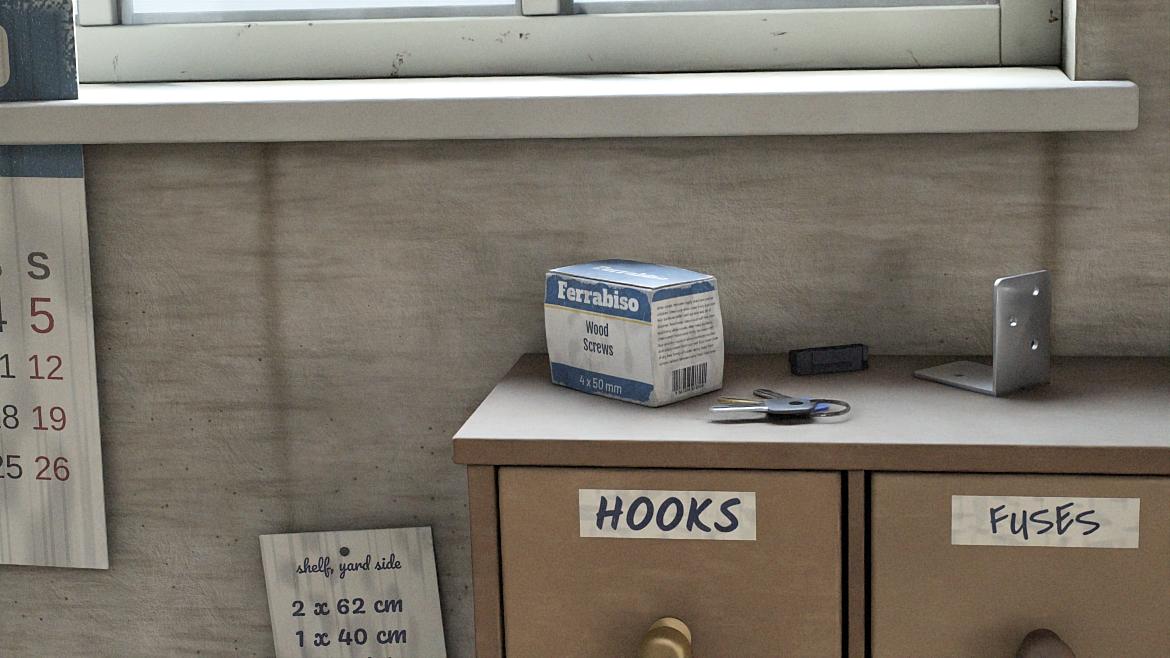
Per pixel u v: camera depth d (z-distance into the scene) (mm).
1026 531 903
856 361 1043
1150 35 1022
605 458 926
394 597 1145
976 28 1127
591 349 1003
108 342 1153
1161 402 958
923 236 1063
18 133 1102
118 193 1132
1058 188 1046
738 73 1141
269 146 1112
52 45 1105
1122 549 898
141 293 1143
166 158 1123
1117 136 1035
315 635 1158
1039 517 900
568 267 1027
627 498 930
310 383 1138
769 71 1148
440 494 1140
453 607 1154
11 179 1126
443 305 1115
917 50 1135
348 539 1141
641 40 1160
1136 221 1043
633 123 1045
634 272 1013
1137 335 1056
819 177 1065
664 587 937
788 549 923
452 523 1143
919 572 916
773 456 913
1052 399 971
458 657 1161
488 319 1113
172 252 1134
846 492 1093
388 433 1137
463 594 1152
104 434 1166
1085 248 1051
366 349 1128
